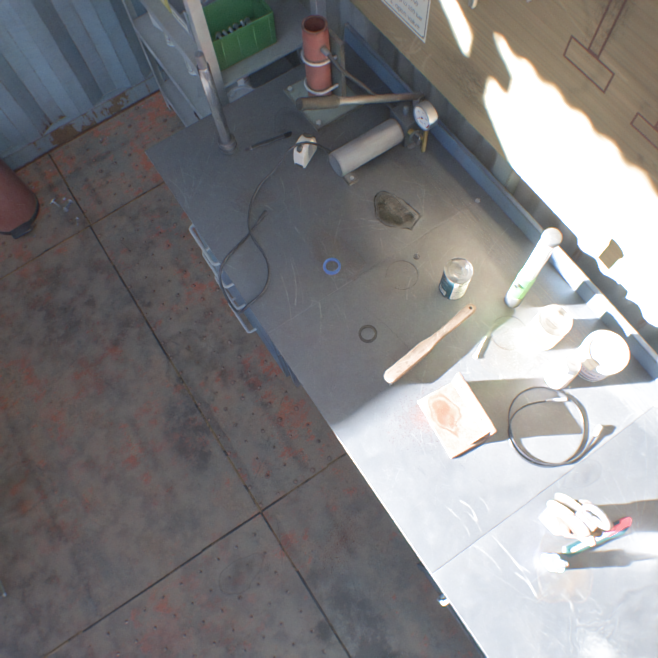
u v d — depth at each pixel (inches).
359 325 55.08
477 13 44.10
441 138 60.79
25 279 98.82
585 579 46.73
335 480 85.09
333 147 62.01
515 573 47.18
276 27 70.35
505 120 48.77
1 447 89.12
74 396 91.34
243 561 81.93
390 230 58.31
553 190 48.51
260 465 86.35
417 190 59.72
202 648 78.35
